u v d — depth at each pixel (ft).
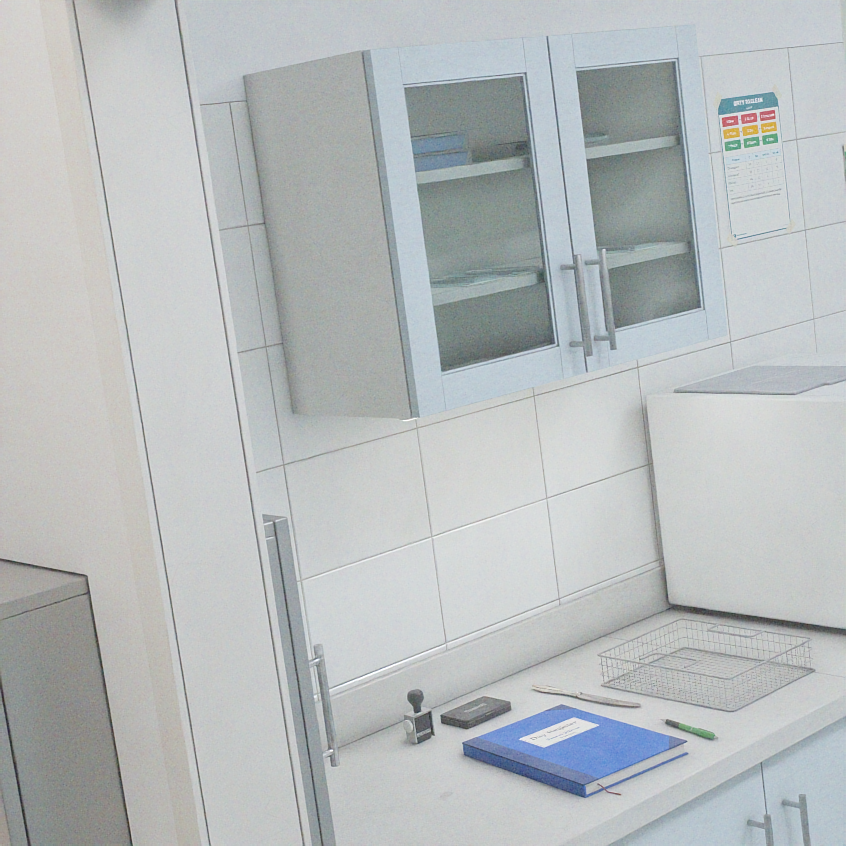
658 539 11.269
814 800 9.175
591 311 9.221
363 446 9.547
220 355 5.789
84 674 6.096
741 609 10.721
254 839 5.949
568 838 7.806
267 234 9.040
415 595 9.843
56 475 6.100
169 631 5.683
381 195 8.291
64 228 5.700
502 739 9.011
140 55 5.542
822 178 12.355
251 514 5.896
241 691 5.892
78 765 6.091
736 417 10.433
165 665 5.729
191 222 5.694
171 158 5.633
